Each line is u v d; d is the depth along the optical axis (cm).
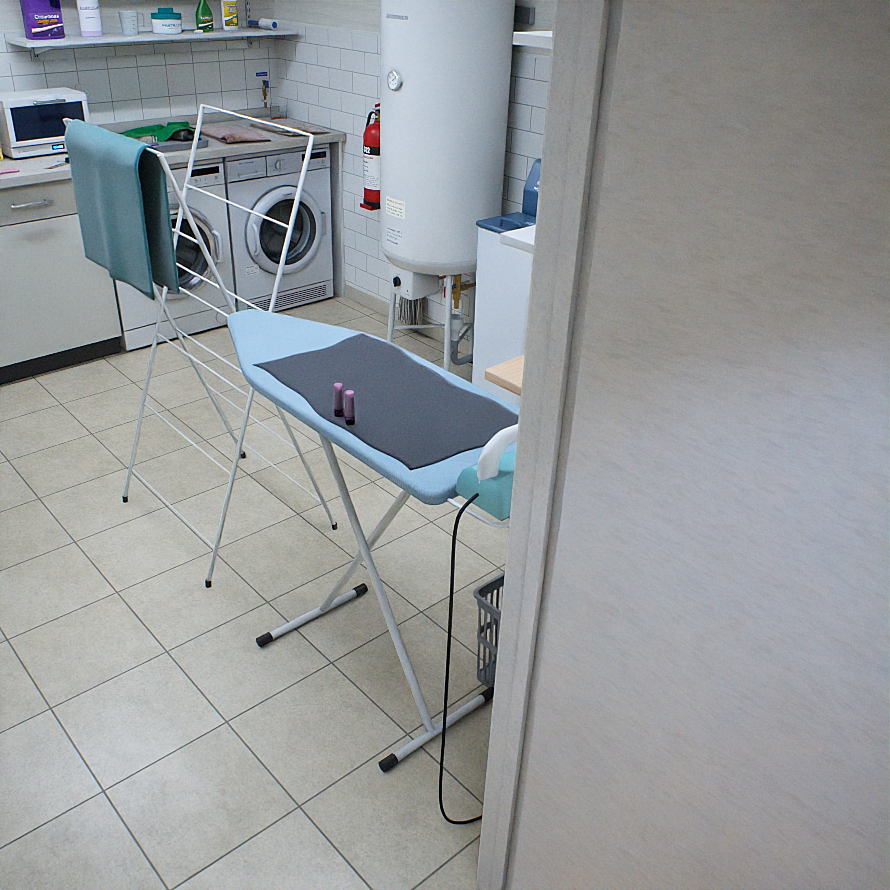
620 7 87.7
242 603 254.9
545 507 120.7
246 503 300.4
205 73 432.5
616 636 114.0
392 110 321.2
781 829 104.1
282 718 217.5
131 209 211.3
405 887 178.9
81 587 258.0
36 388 370.2
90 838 185.3
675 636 106.2
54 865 179.2
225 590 259.7
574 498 110.9
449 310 356.7
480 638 223.2
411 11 298.3
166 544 278.2
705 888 118.1
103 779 198.9
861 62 68.9
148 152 209.1
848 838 96.9
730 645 100.3
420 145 320.3
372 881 179.8
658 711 113.0
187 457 325.4
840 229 74.9
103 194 219.8
